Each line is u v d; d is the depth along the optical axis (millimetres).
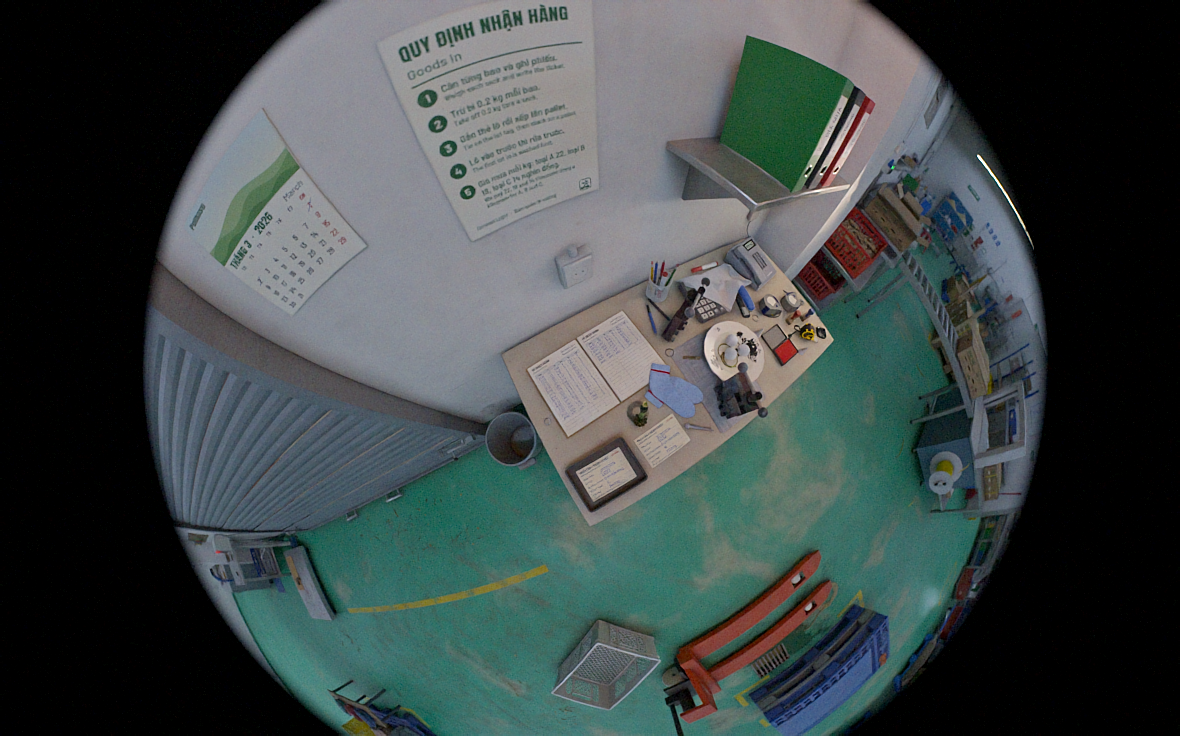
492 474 1425
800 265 1136
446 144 266
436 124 229
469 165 320
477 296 607
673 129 420
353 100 119
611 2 130
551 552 1259
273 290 219
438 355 707
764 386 802
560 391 813
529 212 473
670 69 275
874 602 733
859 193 609
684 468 728
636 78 284
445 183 324
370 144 192
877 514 1097
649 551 1245
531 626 1064
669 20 170
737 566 1159
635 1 130
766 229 1029
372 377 593
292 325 300
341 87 89
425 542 1252
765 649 799
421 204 332
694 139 452
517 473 1427
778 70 196
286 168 114
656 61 255
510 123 289
